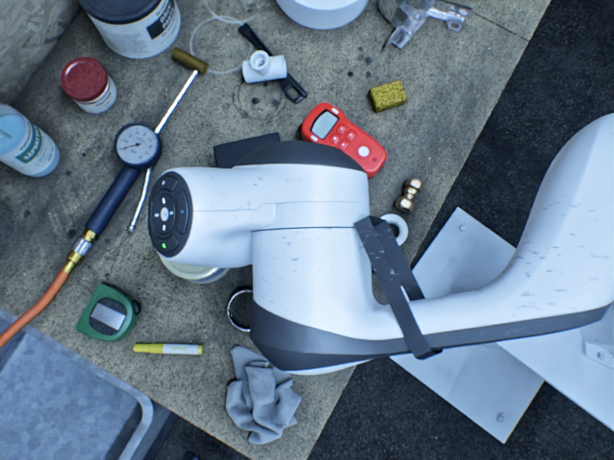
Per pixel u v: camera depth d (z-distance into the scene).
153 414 0.924
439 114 0.816
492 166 1.725
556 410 1.597
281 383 0.738
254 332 0.411
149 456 1.371
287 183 0.394
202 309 0.757
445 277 1.647
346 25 0.838
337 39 0.834
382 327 0.380
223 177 0.413
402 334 0.375
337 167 0.398
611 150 0.314
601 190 0.312
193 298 0.759
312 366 0.395
